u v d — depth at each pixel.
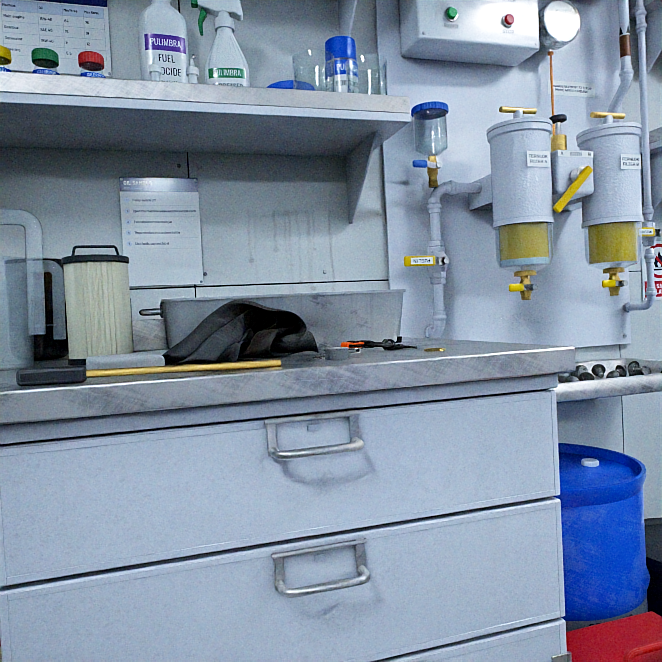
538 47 1.312
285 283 1.266
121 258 0.850
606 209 1.243
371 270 1.318
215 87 0.972
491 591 0.712
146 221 1.174
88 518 0.580
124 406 0.567
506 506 0.723
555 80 1.437
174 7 1.190
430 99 1.341
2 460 0.558
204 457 0.612
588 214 1.276
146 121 0.999
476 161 1.377
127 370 0.591
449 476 0.694
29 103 0.893
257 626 0.630
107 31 1.150
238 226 1.231
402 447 0.676
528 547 0.726
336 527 0.654
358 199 1.234
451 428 0.694
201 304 0.839
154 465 0.598
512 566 0.720
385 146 1.310
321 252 1.284
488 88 1.384
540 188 1.170
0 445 0.563
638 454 1.537
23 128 1.002
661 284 1.548
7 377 0.688
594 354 1.494
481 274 1.383
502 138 1.185
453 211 1.361
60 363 0.899
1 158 1.102
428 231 1.343
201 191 1.209
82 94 0.914
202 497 0.612
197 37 1.203
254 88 0.991
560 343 1.449
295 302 0.879
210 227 1.215
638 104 1.526
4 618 0.559
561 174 1.217
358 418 0.661
